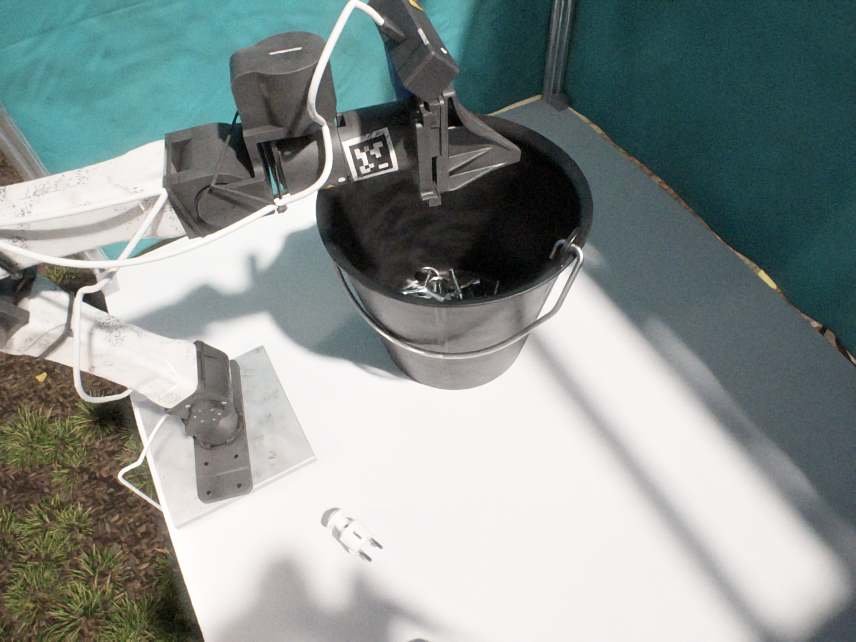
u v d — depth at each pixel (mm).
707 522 677
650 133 1006
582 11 1007
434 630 620
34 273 491
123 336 554
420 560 666
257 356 820
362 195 730
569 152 1083
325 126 412
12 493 1535
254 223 996
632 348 828
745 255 921
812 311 838
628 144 1067
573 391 791
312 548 677
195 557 670
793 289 853
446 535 683
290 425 757
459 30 986
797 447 728
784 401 768
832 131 695
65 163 781
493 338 660
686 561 652
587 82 1091
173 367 595
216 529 691
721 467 718
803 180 765
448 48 997
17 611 1347
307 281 917
